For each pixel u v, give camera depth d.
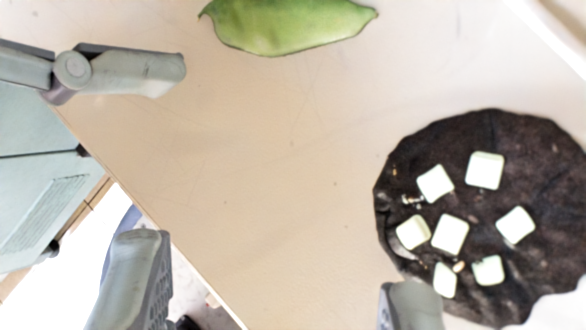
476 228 0.341
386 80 0.359
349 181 0.371
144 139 0.420
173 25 0.405
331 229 0.377
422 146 0.350
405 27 0.352
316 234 0.381
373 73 0.361
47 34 0.442
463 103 0.344
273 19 0.374
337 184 0.374
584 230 0.324
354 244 0.373
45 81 0.304
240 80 0.391
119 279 0.179
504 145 0.334
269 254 0.393
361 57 0.363
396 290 0.190
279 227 0.389
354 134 0.368
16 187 1.234
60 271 1.652
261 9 0.377
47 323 1.681
